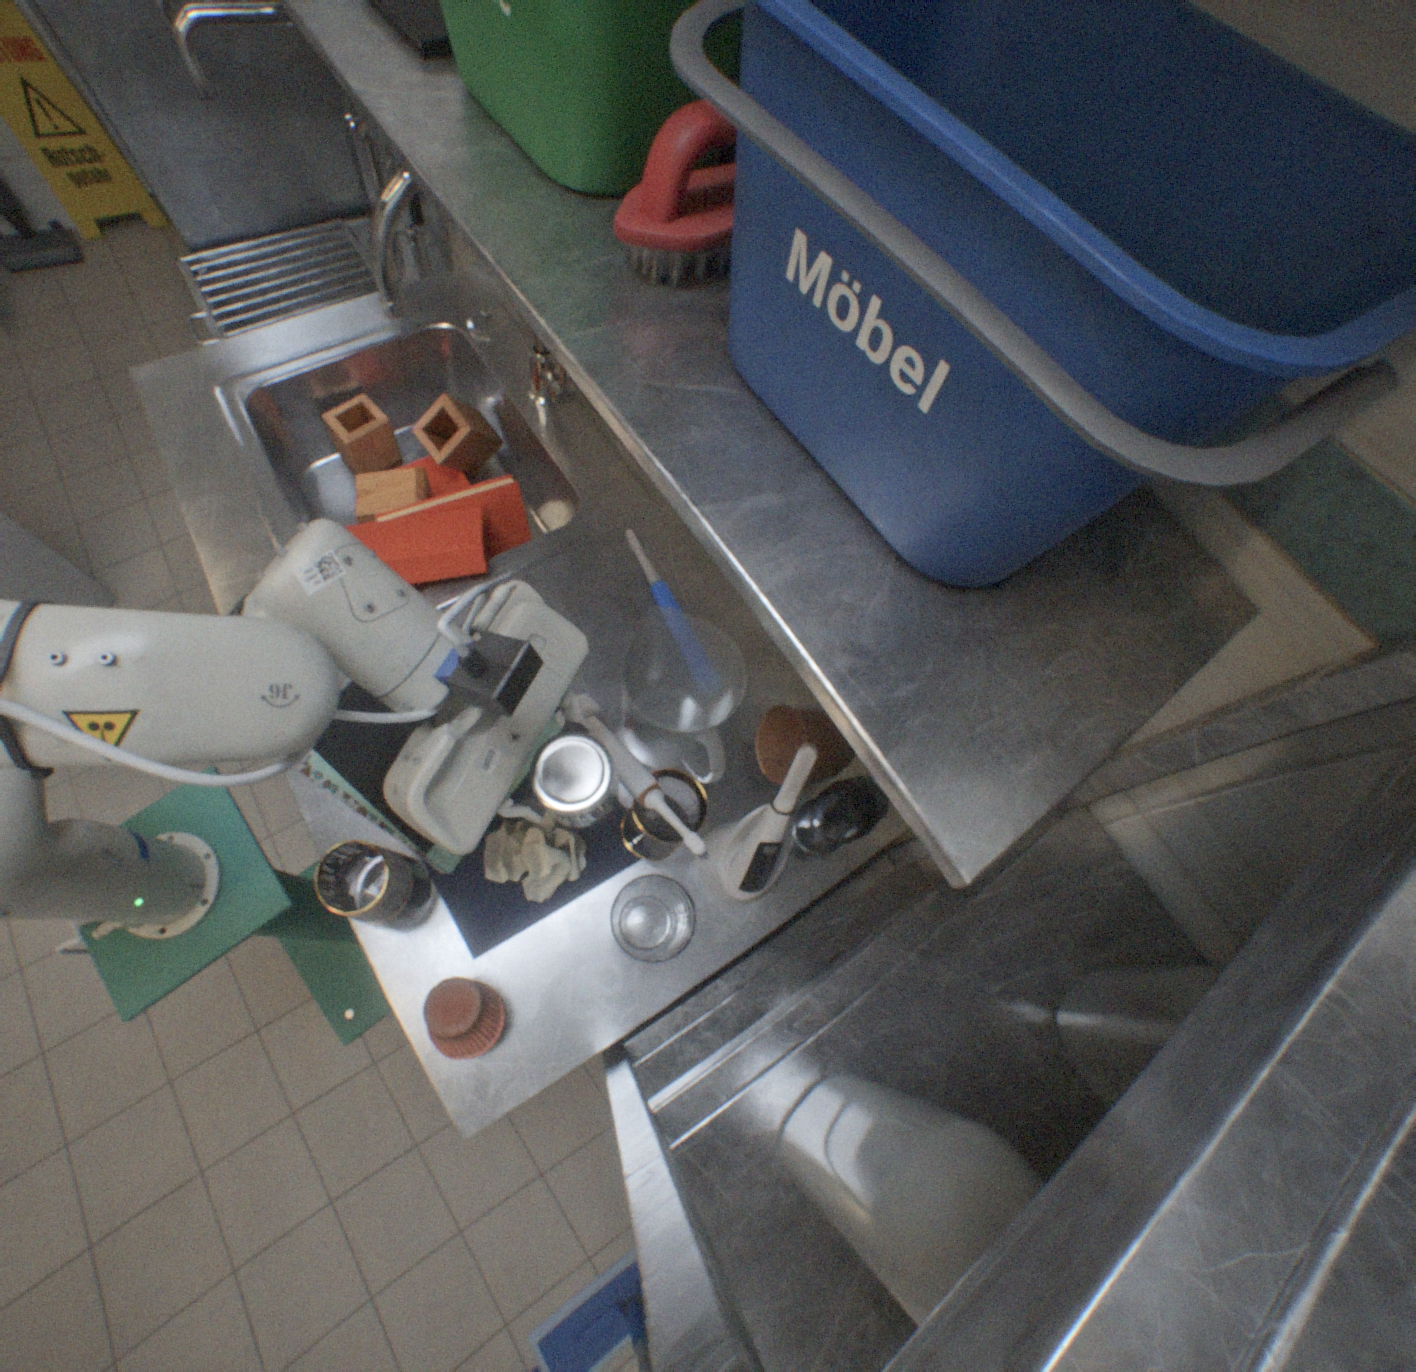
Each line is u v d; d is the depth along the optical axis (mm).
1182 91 228
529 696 487
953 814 251
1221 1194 113
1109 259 141
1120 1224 113
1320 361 138
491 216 363
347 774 668
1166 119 234
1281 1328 106
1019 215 158
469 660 356
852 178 197
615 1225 1253
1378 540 273
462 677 371
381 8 445
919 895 473
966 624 288
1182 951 462
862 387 251
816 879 699
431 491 950
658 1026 682
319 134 1319
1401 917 143
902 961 434
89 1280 1106
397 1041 1336
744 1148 374
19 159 1991
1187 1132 121
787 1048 402
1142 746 410
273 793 1504
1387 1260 112
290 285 1474
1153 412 166
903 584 292
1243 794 382
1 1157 1156
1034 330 173
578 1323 1161
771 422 321
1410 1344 108
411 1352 1125
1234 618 318
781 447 315
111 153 2038
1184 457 152
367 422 998
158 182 1238
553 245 358
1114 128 247
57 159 1989
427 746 433
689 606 811
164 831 719
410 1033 584
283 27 1163
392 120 394
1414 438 251
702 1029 686
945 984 430
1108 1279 106
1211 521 329
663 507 867
